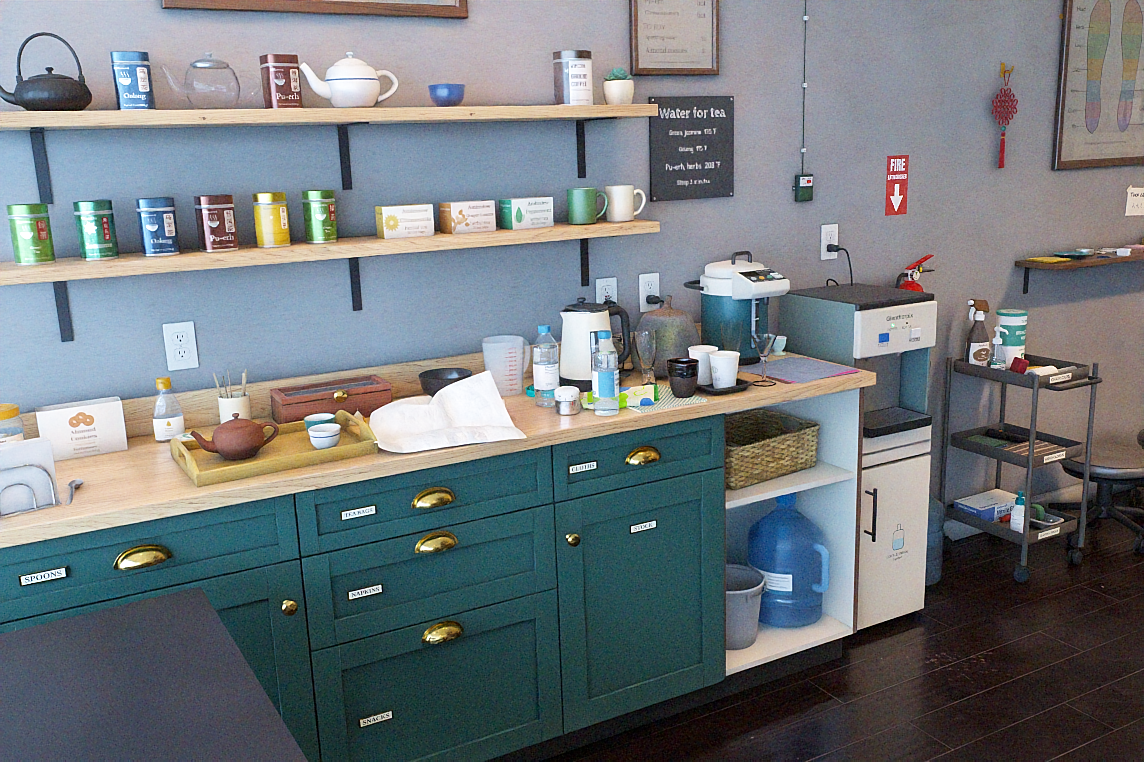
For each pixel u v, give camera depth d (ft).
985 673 9.713
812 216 10.888
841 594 9.943
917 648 10.225
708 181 10.124
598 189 9.582
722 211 10.312
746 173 10.369
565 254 9.540
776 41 10.250
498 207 9.127
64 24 7.273
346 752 7.423
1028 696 9.297
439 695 7.741
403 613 7.440
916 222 11.637
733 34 9.990
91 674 5.021
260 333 8.322
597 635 8.356
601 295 9.788
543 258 9.437
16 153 7.275
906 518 10.482
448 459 7.296
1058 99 12.352
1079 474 12.545
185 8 7.574
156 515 6.395
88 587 6.359
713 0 9.753
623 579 8.379
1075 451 11.689
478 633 7.806
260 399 8.312
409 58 8.499
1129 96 12.981
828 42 10.566
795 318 10.470
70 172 7.458
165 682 4.917
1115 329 13.767
